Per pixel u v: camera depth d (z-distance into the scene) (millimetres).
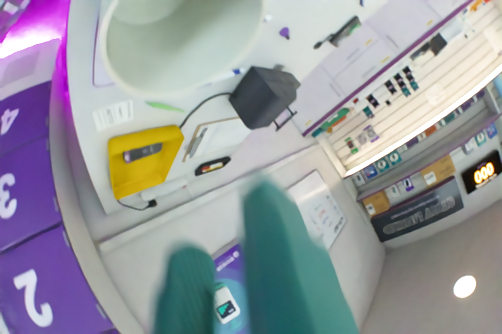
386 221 1828
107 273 538
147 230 716
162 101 339
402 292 1208
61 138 494
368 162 1717
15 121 221
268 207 57
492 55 463
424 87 1213
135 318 513
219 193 1013
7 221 157
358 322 1165
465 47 698
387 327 972
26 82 256
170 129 420
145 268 655
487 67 586
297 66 499
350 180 2039
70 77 151
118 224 667
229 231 970
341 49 1306
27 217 210
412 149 1500
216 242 901
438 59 989
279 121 1739
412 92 1320
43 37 318
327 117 1624
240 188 1138
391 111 1540
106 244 582
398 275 1456
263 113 428
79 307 219
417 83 1249
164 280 73
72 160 621
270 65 432
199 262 93
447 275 916
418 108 1332
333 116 1627
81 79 169
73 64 140
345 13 329
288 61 452
